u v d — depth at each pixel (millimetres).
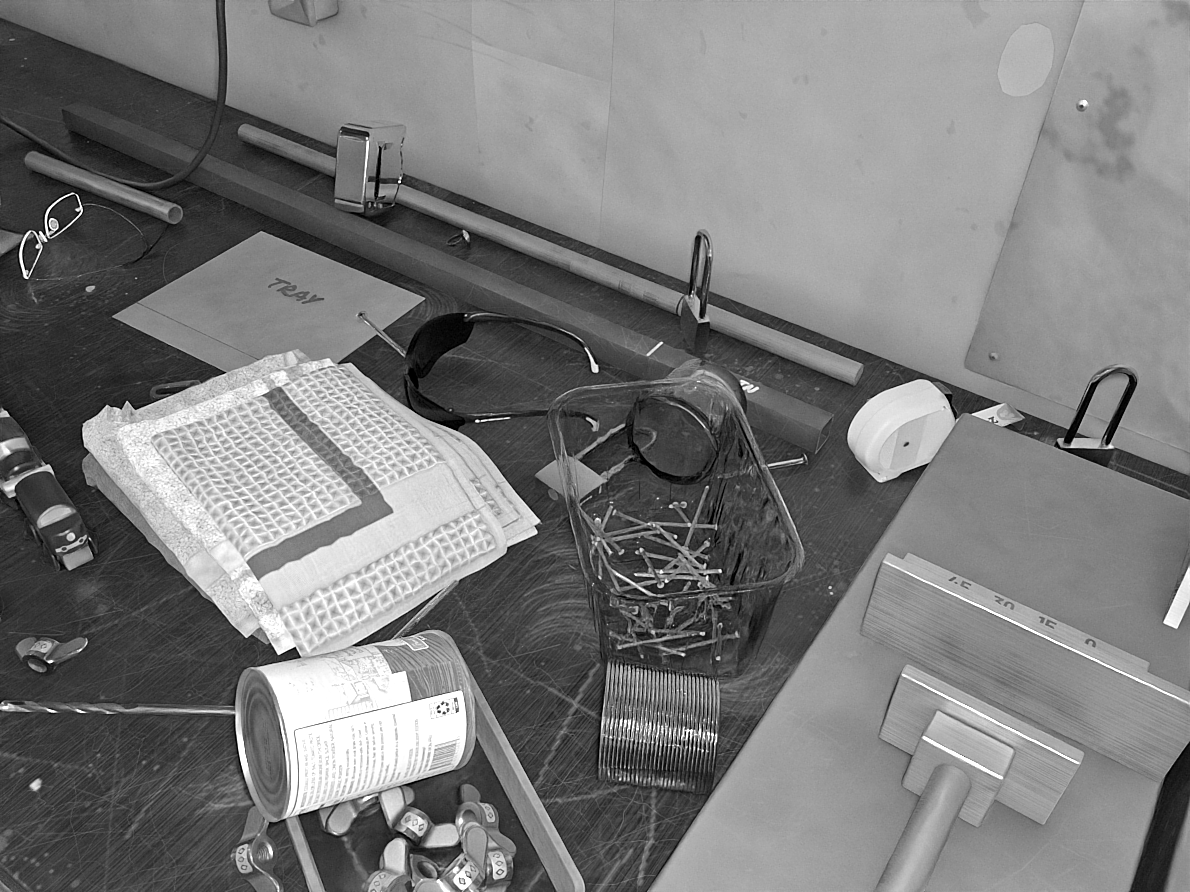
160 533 698
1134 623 614
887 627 585
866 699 567
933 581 551
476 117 1047
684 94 902
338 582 667
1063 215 772
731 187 926
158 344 897
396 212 1075
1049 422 867
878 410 775
